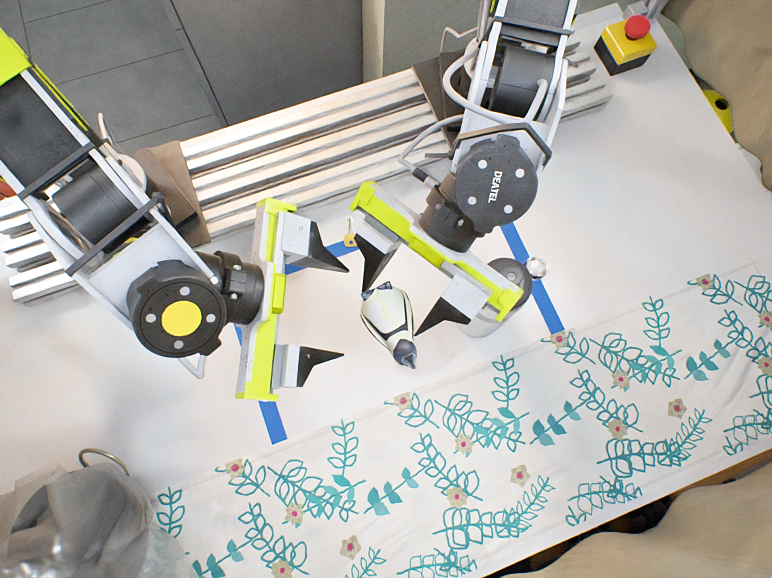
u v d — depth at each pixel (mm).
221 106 1376
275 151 881
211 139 901
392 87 885
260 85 1353
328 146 860
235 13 1119
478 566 724
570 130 914
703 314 827
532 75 414
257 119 913
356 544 730
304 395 784
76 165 377
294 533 732
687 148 908
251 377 455
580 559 687
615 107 928
